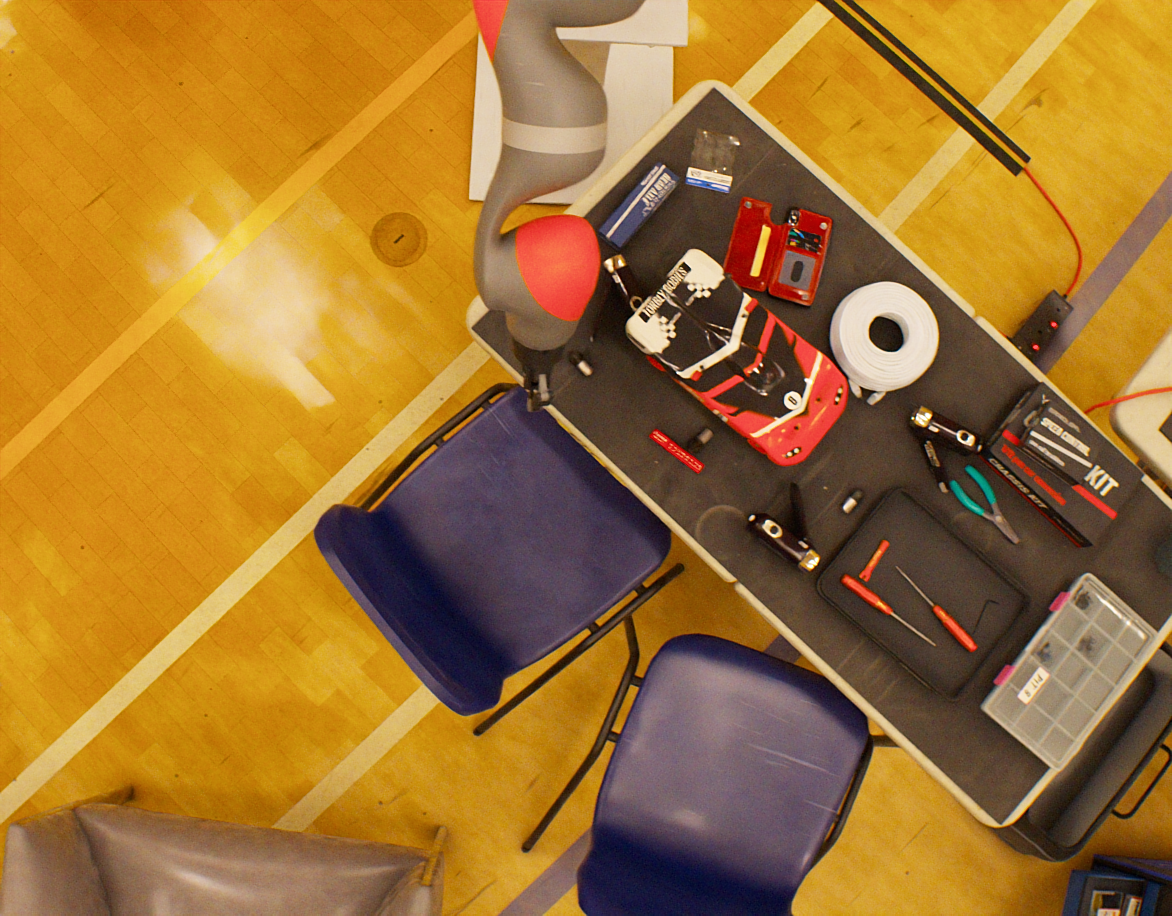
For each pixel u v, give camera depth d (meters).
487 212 1.811
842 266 2.224
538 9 1.701
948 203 3.019
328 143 3.110
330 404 2.945
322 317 2.999
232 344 2.989
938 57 3.119
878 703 2.025
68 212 3.089
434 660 2.062
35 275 3.050
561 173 1.753
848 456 2.137
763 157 2.281
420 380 2.953
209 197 3.086
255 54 3.180
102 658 2.807
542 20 1.714
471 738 2.738
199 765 2.738
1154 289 2.943
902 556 2.082
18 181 3.115
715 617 2.788
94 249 3.062
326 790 2.716
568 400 2.180
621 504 2.411
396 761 2.729
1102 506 2.033
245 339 2.991
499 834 2.679
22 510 2.901
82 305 3.026
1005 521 2.086
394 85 3.143
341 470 2.903
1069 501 2.038
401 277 3.018
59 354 2.996
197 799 2.718
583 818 2.682
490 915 2.631
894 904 2.597
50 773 2.738
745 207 2.254
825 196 2.258
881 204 3.024
